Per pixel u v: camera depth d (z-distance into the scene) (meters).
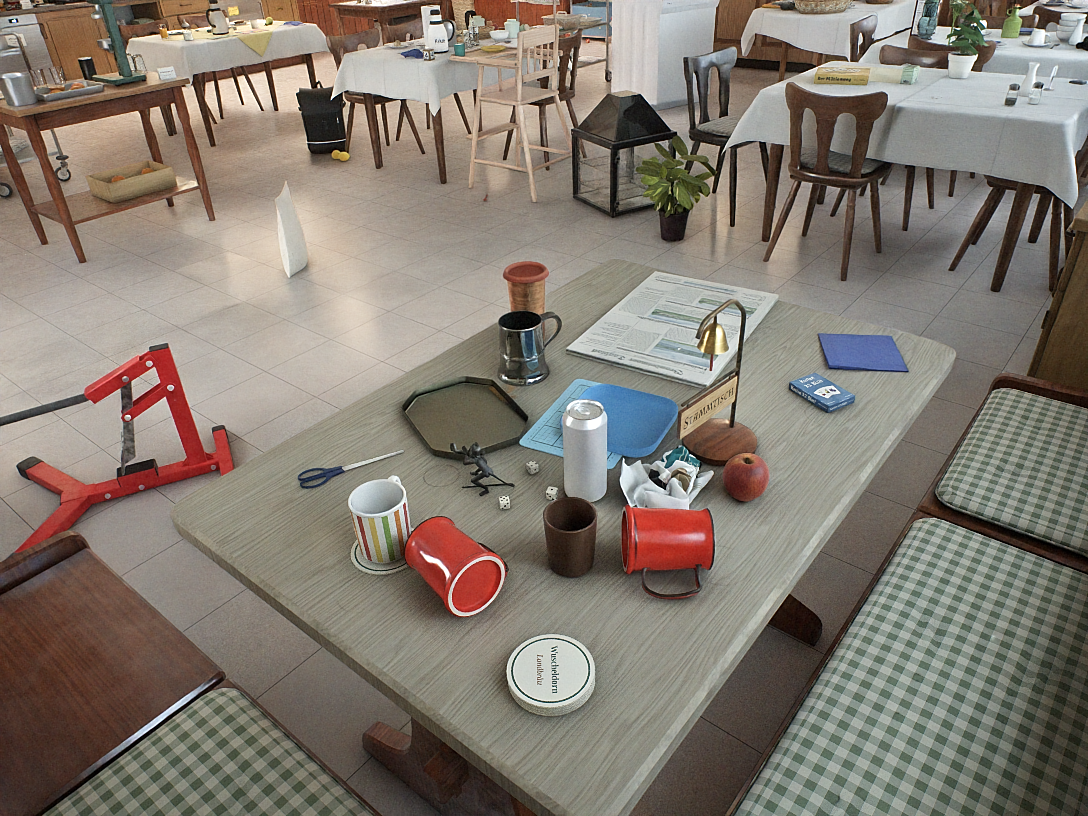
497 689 0.929
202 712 1.237
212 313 3.618
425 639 0.996
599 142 4.336
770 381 1.484
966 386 2.840
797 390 1.437
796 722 1.186
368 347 3.277
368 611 1.040
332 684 1.860
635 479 1.241
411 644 0.990
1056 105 3.204
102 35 7.642
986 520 1.567
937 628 1.318
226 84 8.477
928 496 1.651
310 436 1.391
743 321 1.217
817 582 2.070
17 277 4.083
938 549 1.471
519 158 5.286
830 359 1.526
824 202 4.552
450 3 11.551
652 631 0.992
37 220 4.407
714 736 1.705
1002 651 1.266
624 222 4.407
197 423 2.839
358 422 1.423
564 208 4.646
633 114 4.315
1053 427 1.774
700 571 1.077
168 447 2.718
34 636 1.426
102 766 1.212
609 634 0.991
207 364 3.209
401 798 1.615
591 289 1.864
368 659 0.973
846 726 1.167
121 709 1.287
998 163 3.183
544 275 1.558
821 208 4.469
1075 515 1.532
